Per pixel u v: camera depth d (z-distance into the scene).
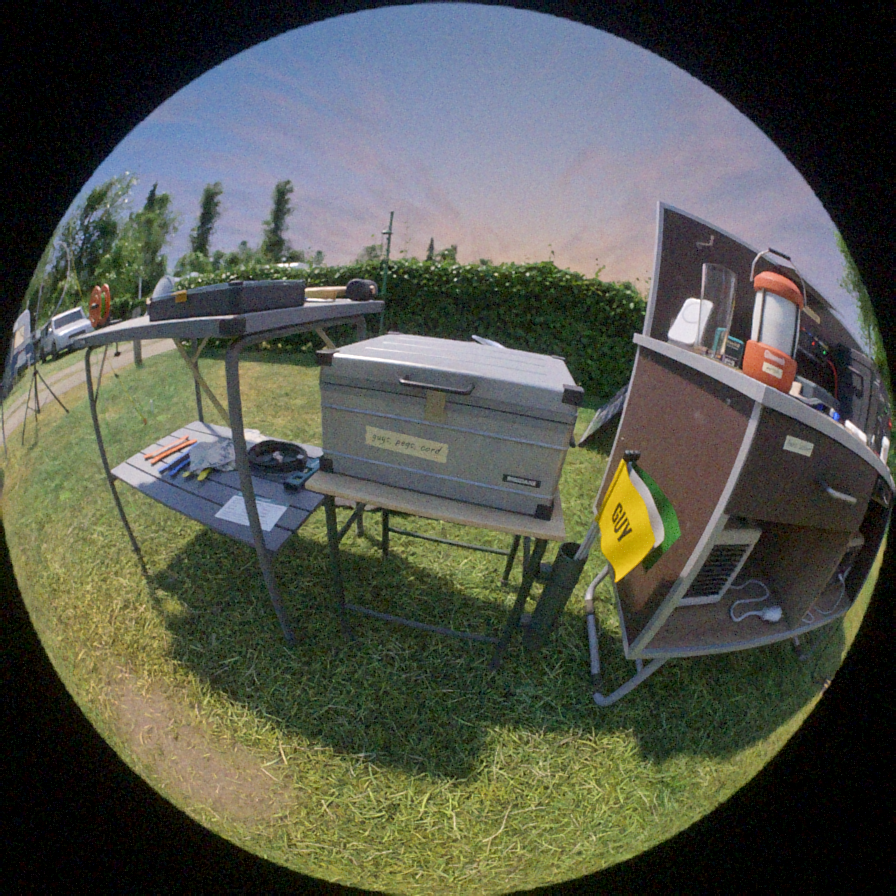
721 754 0.331
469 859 0.238
